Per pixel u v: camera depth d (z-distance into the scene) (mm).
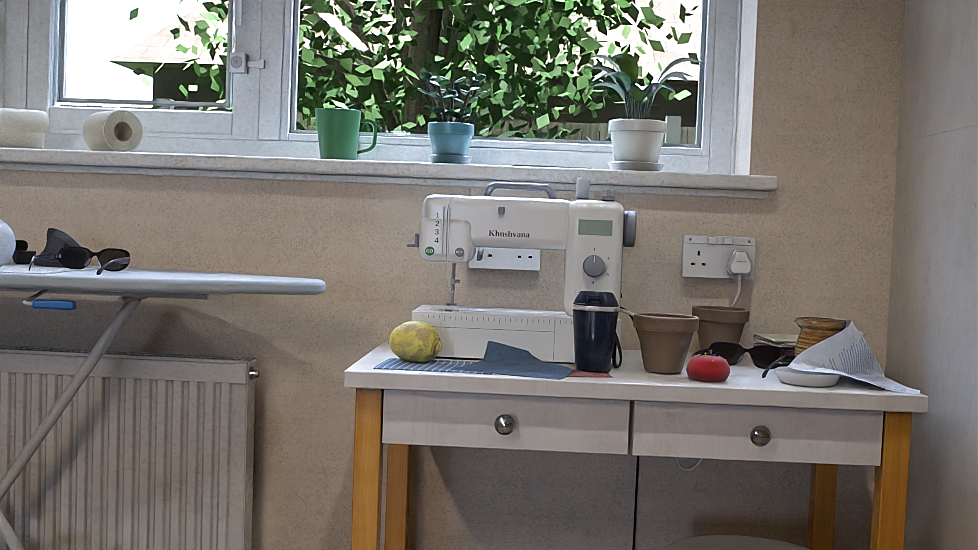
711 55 2554
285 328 2395
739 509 2375
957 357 1941
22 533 2341
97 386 2317
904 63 2297
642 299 2362
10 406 2332
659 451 1856
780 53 2326
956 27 2007
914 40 2239
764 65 2328
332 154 2395
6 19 2609
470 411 1866
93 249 2404
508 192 2362
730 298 2354
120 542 2337
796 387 1858
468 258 2088
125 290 1985
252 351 2401
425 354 1953
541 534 2395
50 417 2185
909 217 2229
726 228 2348
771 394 1822
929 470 2054
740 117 2476
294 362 2398
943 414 1996
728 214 2346
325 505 2411
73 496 2337
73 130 2612
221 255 2393
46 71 2615
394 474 2308
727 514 2377
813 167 2334
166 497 2329
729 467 2372
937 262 2060
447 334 2055
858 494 2364
